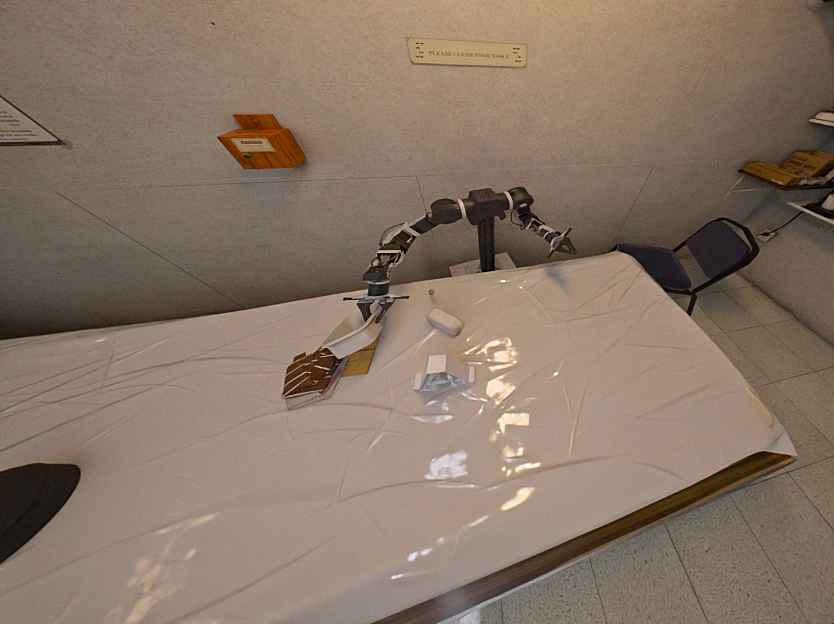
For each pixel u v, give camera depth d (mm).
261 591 458
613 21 853
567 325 950
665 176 1447
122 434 637
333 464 608
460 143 1064
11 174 840
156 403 695
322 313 947
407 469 605
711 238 1458
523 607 776
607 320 975
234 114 830
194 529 518
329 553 497
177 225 1088
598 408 727
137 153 866
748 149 1417
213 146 895
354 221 1254
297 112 868
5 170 829
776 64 1079
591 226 1655
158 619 435
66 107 746
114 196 953
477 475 601
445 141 1045
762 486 1022
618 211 1596
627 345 892
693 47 963
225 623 430
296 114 872
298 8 691
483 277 1139
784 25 968
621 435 676
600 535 683
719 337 1575
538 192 1349
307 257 1370
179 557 490
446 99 929
